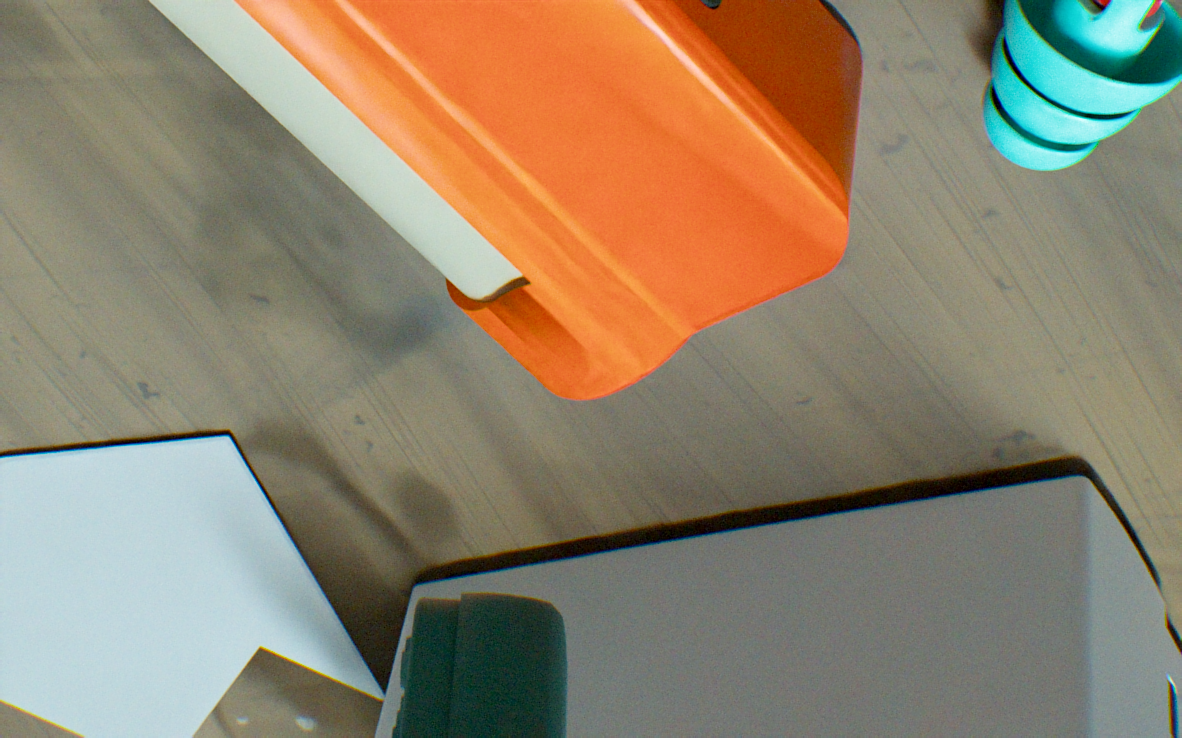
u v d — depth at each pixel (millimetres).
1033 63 370
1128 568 461
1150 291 433
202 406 516
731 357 469
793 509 494
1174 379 446
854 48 407
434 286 475
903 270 443
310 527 535
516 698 165
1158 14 372
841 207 381
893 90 416
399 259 472
